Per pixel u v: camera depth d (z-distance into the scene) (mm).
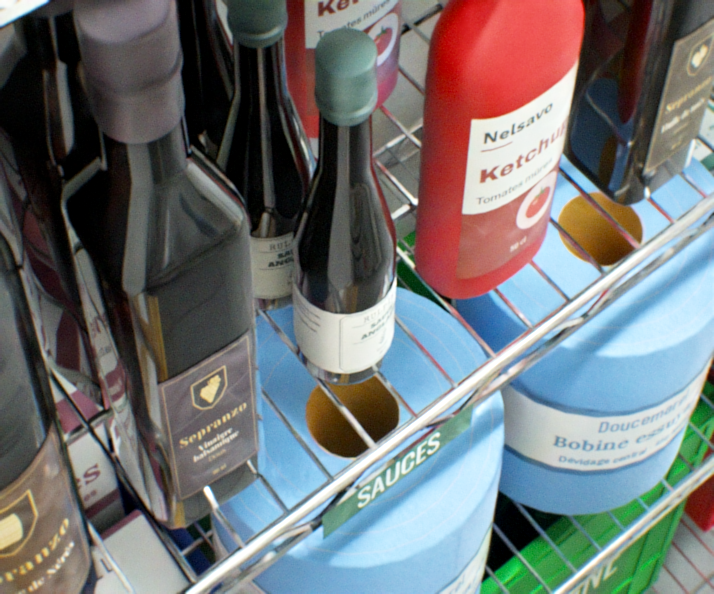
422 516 853
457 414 693
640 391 956
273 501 858
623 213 999
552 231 975
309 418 913
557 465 1024
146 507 652
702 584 1727
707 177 1004
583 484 1044
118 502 990
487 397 722
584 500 1062
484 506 872
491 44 594
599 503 1068
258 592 903
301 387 903
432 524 850
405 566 846
